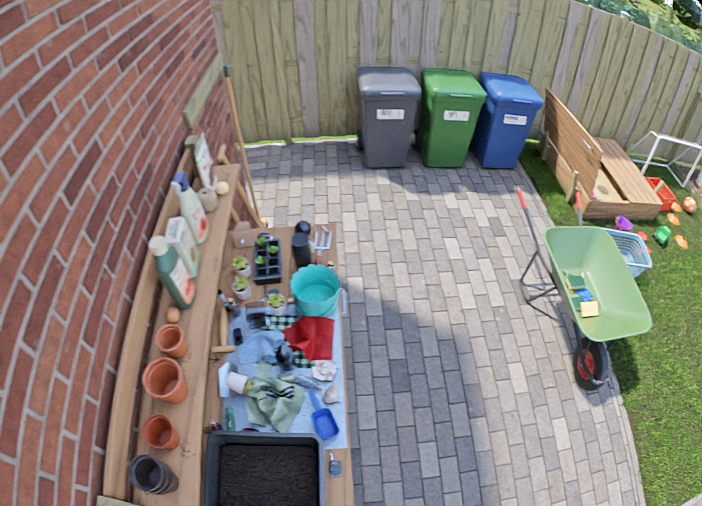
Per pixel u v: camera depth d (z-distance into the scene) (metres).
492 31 2.867
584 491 1.808
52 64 0.561
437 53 3.101
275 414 1.270
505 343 2.476
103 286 0.854
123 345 0.941
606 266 2.265
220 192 1.425
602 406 2.147
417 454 2.059
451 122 3.115
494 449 2.048
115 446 0.745
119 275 0.944
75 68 0.649
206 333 1.092
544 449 2.015
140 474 0.746
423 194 3.349
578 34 2.783
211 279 1.209
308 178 3.487
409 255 2.936
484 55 3.079
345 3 2.678
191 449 0.882
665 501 1.615
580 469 1.902
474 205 3.272
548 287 2.744
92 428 0.716
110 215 0.896
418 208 3.242
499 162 3.512
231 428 1.277
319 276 1.659
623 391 2.188
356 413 2.227
